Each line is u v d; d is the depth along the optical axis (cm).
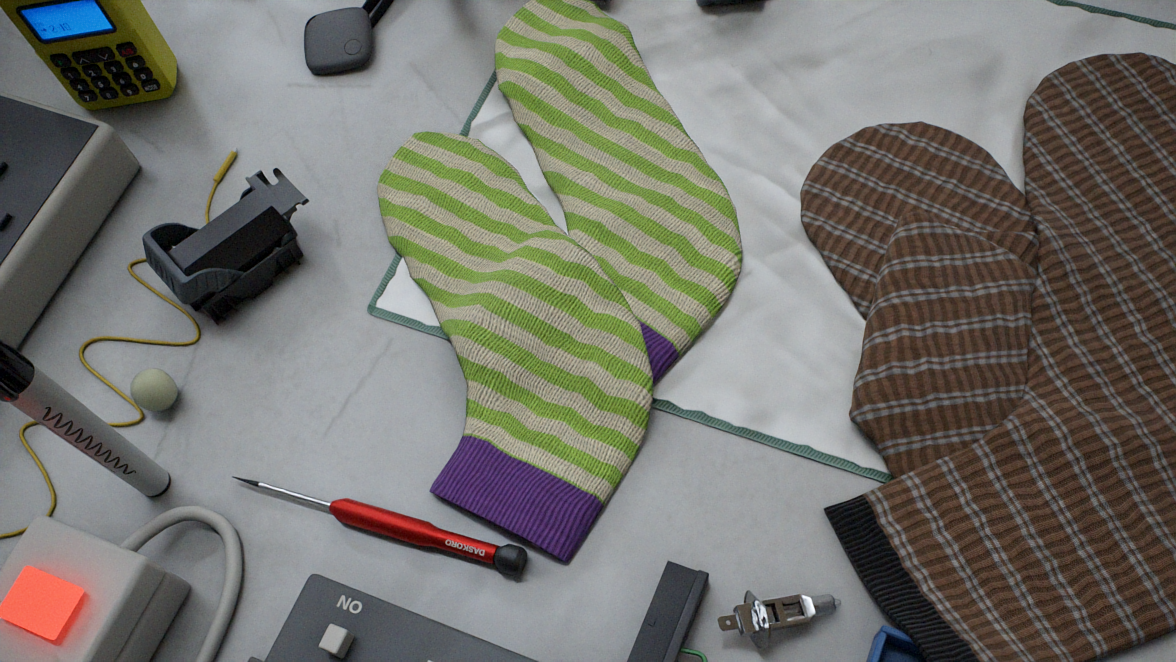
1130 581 37.3
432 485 41.5
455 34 51.1
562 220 46.2
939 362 40.2
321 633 36.2
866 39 48.7
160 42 49.5
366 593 36.8
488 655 35.4
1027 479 39.0
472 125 48.7
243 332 45.5
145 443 43.8
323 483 42.4
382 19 51.8
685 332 42.7
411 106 49.5
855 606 38.6
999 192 44.4
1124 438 38.9
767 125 47.2
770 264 44.5
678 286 43.5
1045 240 41.9
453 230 45.4
